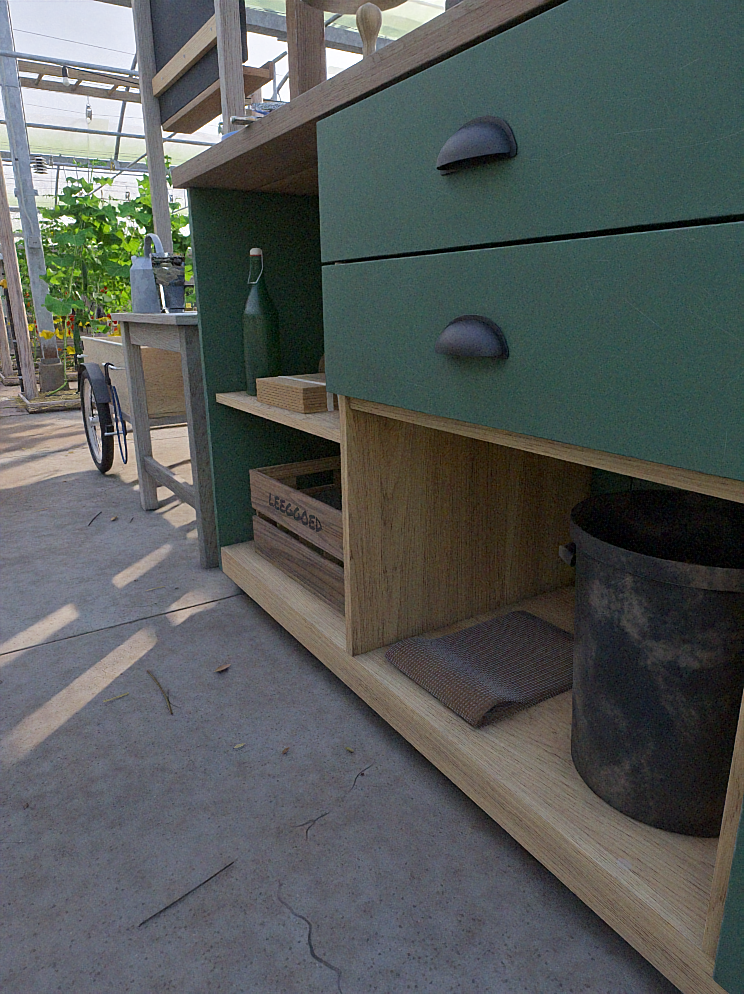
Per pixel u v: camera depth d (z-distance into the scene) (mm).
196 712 1093
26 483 2519
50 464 2813
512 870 782
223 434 1461
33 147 9293
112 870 791
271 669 1218
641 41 457
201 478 1617
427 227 682
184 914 733
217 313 1393
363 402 902
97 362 2626
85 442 3250
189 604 1485
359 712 1086
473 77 595
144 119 1934
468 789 826
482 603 1171
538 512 1195
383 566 1033
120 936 708
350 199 794
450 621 1139
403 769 953
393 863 794
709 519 801
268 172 1179
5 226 4076
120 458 2901
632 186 481
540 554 1224
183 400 2272
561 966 669
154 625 1391
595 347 531
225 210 1353
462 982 655
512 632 1098
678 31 435
